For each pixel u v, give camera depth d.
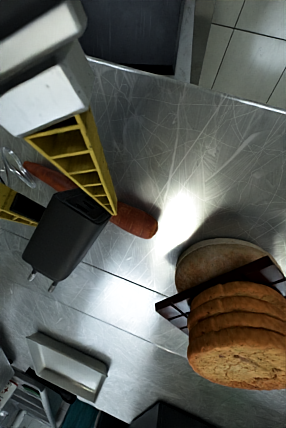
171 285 0.215
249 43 0.720
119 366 0.392
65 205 0.081
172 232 0.176
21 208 0.093
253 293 0.110
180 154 0.137
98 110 0.138
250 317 0.100
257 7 0.669
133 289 0.239
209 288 0.126
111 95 0.130
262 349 0.088
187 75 0.659
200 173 0.140
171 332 0.266
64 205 0.081
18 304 0.375
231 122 0.119
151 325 0.272
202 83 0.824
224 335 0.096
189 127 0.127
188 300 0.140
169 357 0.307
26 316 0.397
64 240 0.087
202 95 0.116
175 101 0.121
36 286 0.312
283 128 0.113
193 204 0.155
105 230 0.199
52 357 0.494
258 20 0.684
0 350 0.524
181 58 0.640
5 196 0.088
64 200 0.088
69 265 0.093
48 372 0.564
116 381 0.449
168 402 0.420
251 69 0.756
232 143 0.124
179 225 0.170
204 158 0.134
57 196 0.084
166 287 0.219
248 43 0.721
